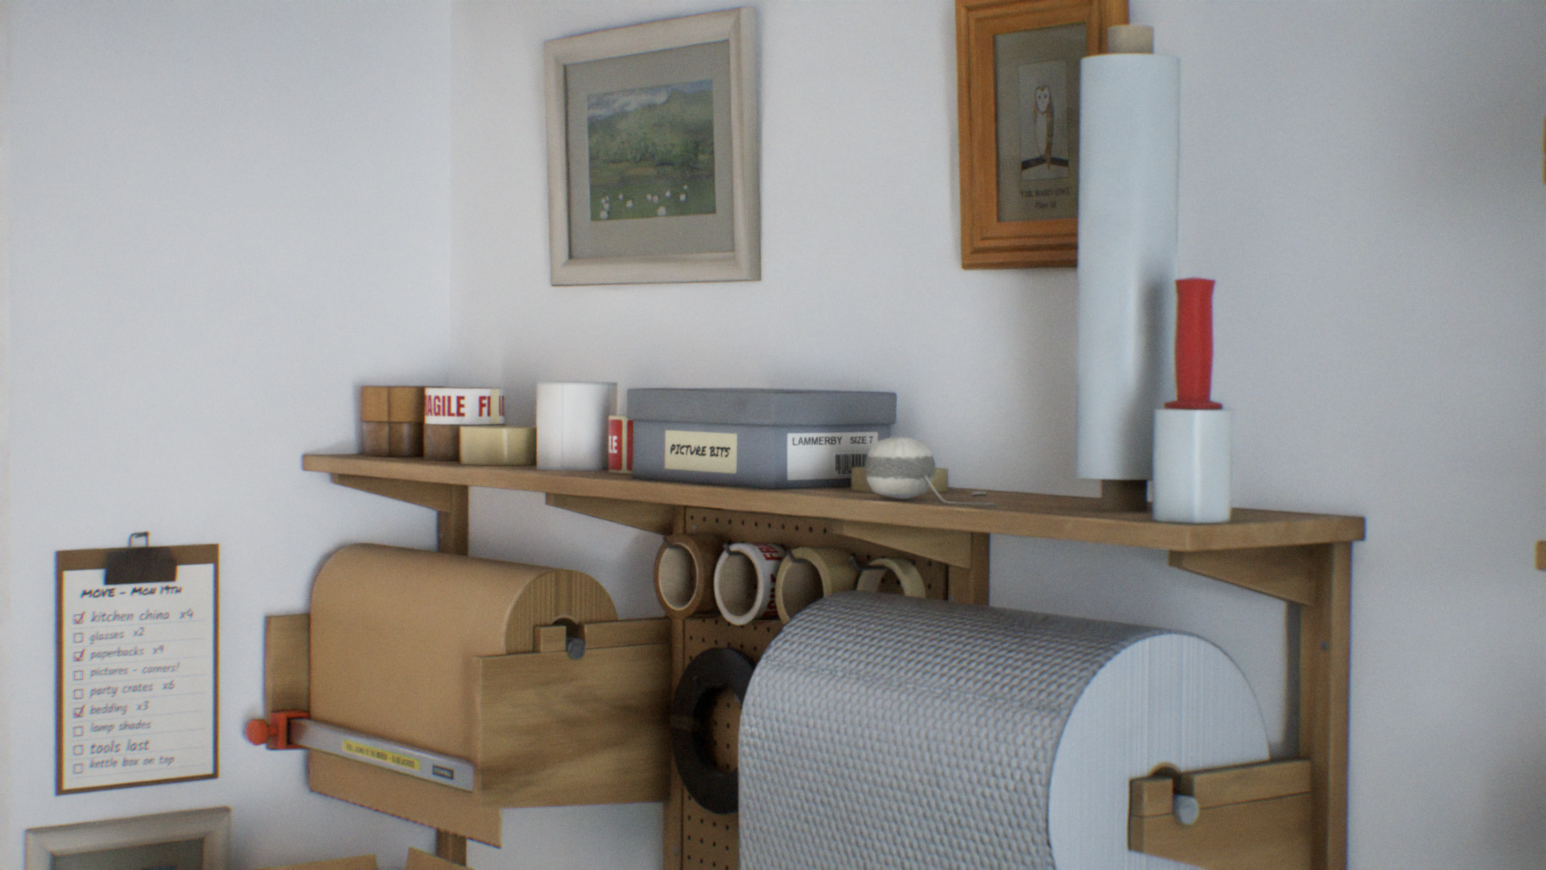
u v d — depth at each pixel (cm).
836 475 272.2
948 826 225.0
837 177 289.8
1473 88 220.3
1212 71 244.2
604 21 327.1
